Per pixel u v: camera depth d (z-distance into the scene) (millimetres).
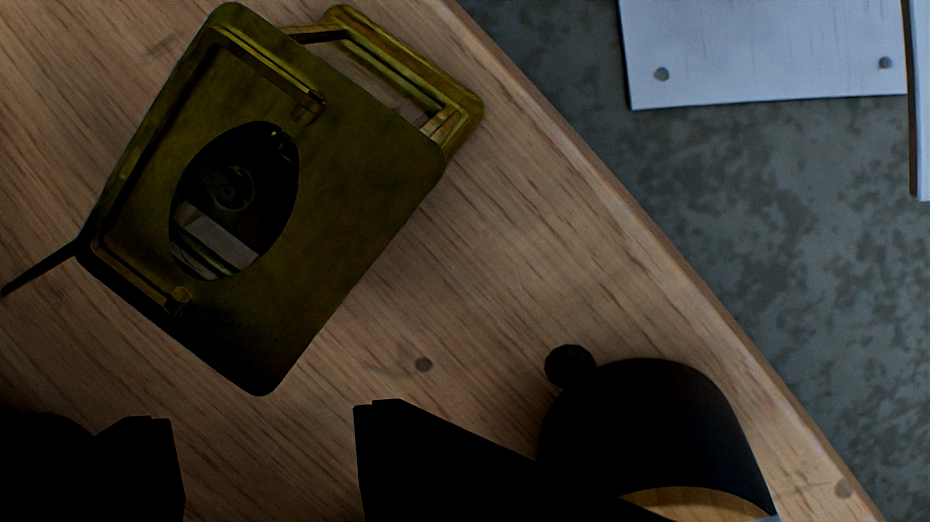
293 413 315
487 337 296
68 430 323
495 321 293
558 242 282
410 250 288
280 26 196
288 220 180
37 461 296
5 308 315
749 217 1170
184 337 193
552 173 274
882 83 1068
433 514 58
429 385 304
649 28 1085
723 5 1062
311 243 182
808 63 1074
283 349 191
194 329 192
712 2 1063
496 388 302
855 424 1263
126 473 63
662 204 1178
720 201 1167
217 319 190
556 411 288
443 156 172
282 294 187
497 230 282
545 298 289
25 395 329
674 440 230
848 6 1038
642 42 1093
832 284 1189
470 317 294
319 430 316
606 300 287
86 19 271
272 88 171
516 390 302
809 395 1253
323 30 225
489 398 304
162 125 173
